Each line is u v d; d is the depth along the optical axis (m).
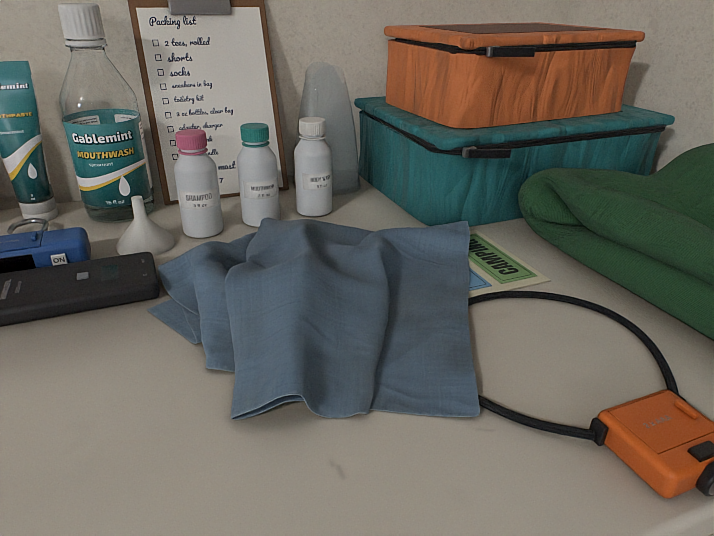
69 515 0.269
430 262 0.507
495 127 0.578
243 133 0.543
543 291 0.470
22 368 0.369
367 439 0.316
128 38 0.613
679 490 0.277
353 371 0.356
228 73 0.640
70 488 0.283
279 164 0.679
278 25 0.668
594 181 0.545
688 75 0.662
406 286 0.462
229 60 0.639
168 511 0.272
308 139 0.573
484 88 0.555
